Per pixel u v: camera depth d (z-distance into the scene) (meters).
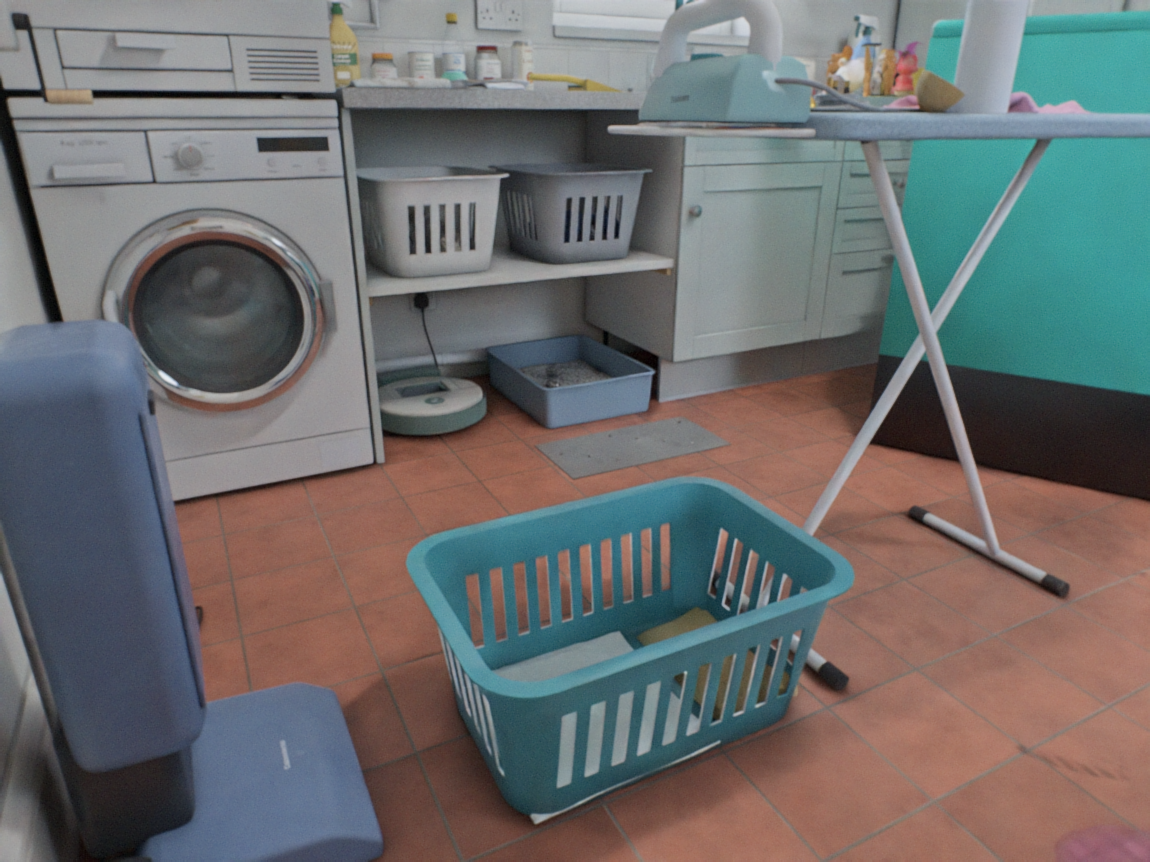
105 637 0.751
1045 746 1.123
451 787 1.054
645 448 2.120
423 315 2.525
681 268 2.254
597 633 1.337
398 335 2.536
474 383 2.638
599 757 0.990
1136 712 1.187
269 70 1.577
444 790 1.049
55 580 0.712
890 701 1.210
